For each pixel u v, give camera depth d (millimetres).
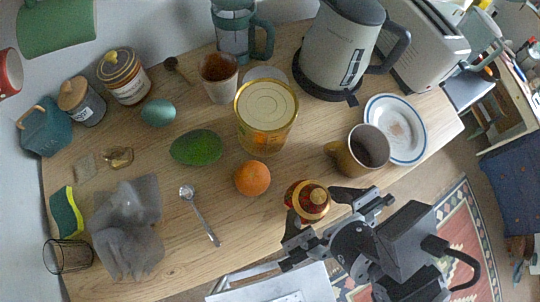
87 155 399
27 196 324
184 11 398
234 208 400
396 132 468
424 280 135
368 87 507
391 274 127
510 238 1266
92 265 337
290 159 435
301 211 313
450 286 1132
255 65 500
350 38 330
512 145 1129
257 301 680
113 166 398
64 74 346
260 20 370
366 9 296
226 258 371
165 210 388
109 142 418
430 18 376
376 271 195
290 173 427
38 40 143
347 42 339
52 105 346
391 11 415
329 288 708
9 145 295
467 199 1348
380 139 389
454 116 514
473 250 1220
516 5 731
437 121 499
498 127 1407
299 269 725
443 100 527
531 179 940
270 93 348
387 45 484
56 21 146
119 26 342
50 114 332
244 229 389
